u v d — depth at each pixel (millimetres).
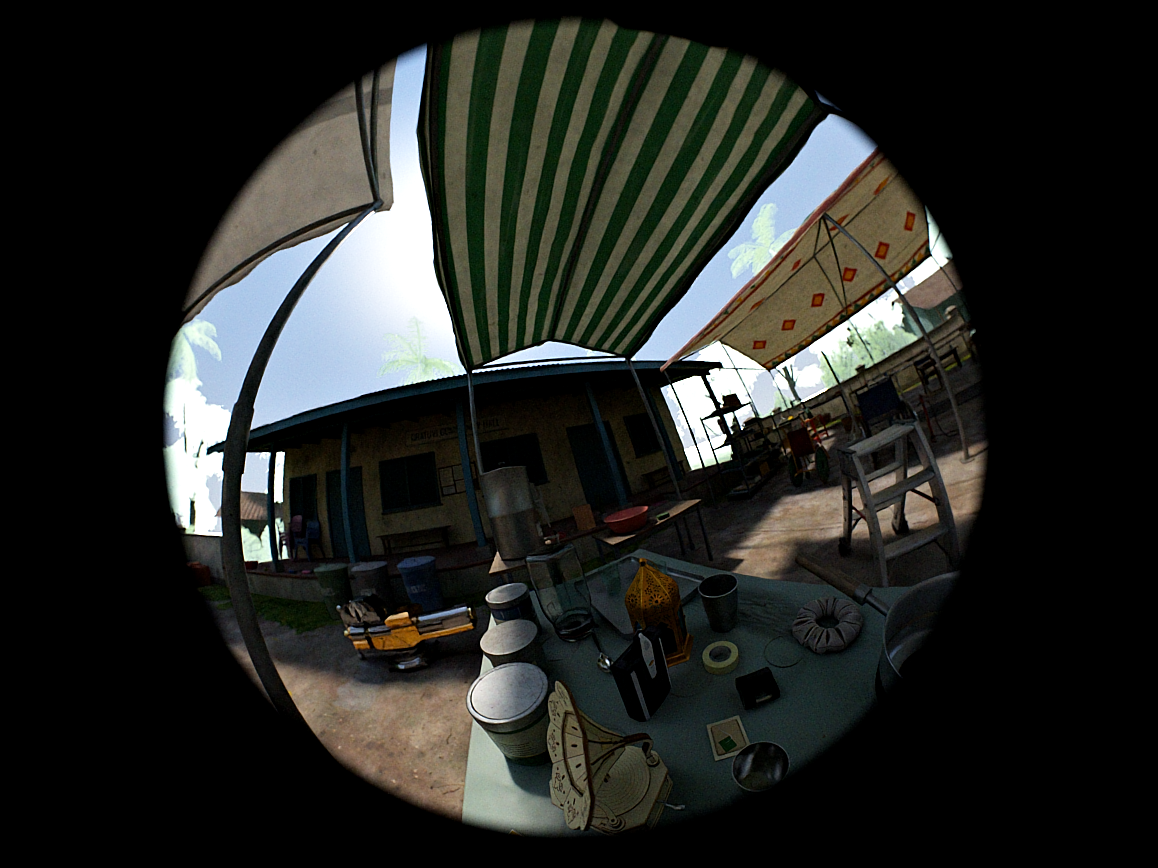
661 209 869
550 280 1446
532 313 1741
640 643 160
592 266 1411
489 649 214
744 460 2684
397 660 626
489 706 101
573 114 337
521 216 799
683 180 658
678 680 155
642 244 1156
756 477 2734
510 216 773
